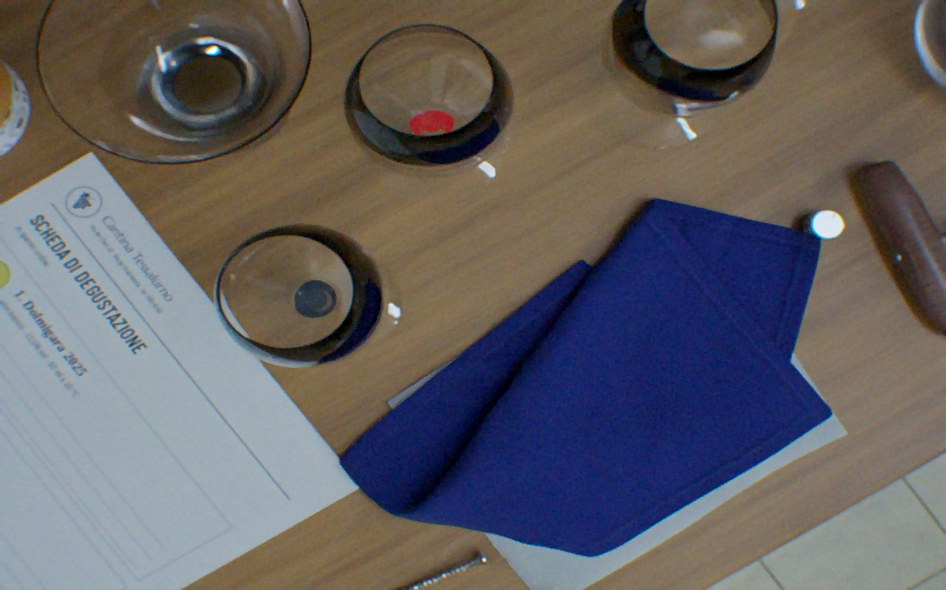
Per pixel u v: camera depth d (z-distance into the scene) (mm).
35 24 675
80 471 666
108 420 667
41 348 668
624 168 673
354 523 666
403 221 672
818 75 675
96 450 666
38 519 665
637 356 663
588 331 657
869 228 672
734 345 666
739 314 667
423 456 664
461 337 670
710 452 660
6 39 674
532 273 671
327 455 666
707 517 667
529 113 674
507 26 675
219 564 664
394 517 666
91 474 666
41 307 668
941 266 650
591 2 676
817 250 661
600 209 672
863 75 675
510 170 673
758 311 668
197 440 666
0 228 670
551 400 652
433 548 666
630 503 661
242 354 668
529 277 671
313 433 667
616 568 664
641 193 673
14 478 665
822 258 672
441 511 644
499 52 675
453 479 642
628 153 673
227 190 672
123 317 668
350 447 668
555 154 673
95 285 669
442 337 670
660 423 659
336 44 675
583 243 672
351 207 672
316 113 673
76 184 671
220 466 666
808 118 674
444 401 665
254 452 666
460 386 666
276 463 666
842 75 675
